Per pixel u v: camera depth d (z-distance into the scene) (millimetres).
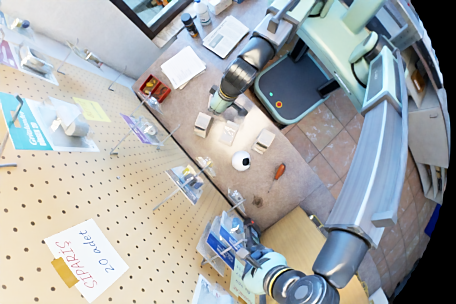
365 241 167
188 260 341
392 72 280
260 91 1390
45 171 243
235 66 392
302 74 1292
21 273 121
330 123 1453
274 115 1378
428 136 722
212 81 857
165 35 1222
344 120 1411
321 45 548
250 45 398
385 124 229
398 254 1085
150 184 455
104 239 241
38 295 117
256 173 806
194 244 399
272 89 1363
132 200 359
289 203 762
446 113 339
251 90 1583
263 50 389
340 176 1423
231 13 1111
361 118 1356
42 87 368
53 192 231
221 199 781
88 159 343
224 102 513
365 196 188
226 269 406
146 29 1127
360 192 203
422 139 831
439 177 637
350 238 175
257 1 1059
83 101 481
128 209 331
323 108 1470
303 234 550
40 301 113
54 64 485
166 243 336
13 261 123
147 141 405
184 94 895
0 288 87
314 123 1497
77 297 149
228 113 839
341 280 156
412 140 999
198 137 878
